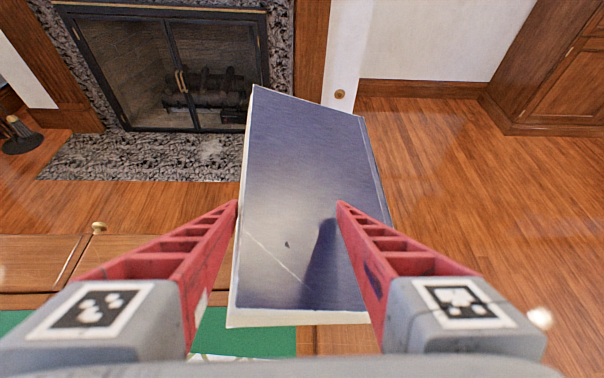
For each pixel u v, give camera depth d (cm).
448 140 190.7
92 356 5.7
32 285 40.7
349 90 165.1
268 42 141.3
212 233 11.4
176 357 7.8
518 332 6.3
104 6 124.8
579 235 143.8
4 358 5.6
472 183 164.6
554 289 123.7
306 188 18.7
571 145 194.2
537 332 6.4
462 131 198.4
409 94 222.5
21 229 129.6
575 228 146.6
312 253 15.9
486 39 193.3
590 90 174.0
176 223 136.1
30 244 44.9
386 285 8.6
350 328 39.1
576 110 185.4
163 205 142.7
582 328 113.3
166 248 10.7
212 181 155.0
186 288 8.5
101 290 7.2
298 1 125.2
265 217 16.1
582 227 147.3
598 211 155.3
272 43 141.8
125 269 9.1
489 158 180.4
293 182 18.5
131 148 168.6
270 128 20.8
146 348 6.1
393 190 157.7
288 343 37.5
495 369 5.0
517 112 188.1
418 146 184.8
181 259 9.2
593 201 160.1
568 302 120.1
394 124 199.8
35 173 152.4
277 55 146.5
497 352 6.4
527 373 5.1
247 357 36.1
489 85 214.9
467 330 6.3
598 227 147.8
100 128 174.1
